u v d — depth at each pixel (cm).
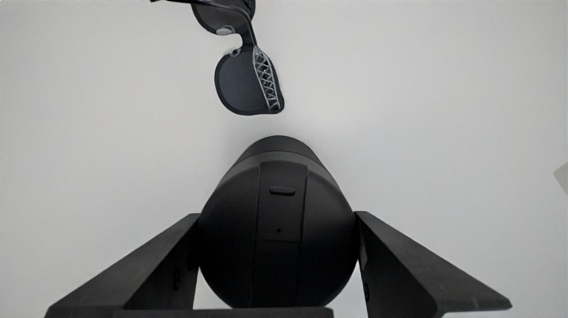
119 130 31.9
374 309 14.8
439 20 30.6
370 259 15.3
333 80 31.3
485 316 34.7
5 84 31.3
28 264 33.8
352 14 30.5
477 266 33.9
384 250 13.3
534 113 31.8
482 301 9.0
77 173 32.5
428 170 32.6
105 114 31.7
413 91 31.5
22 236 33.4
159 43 30.8
